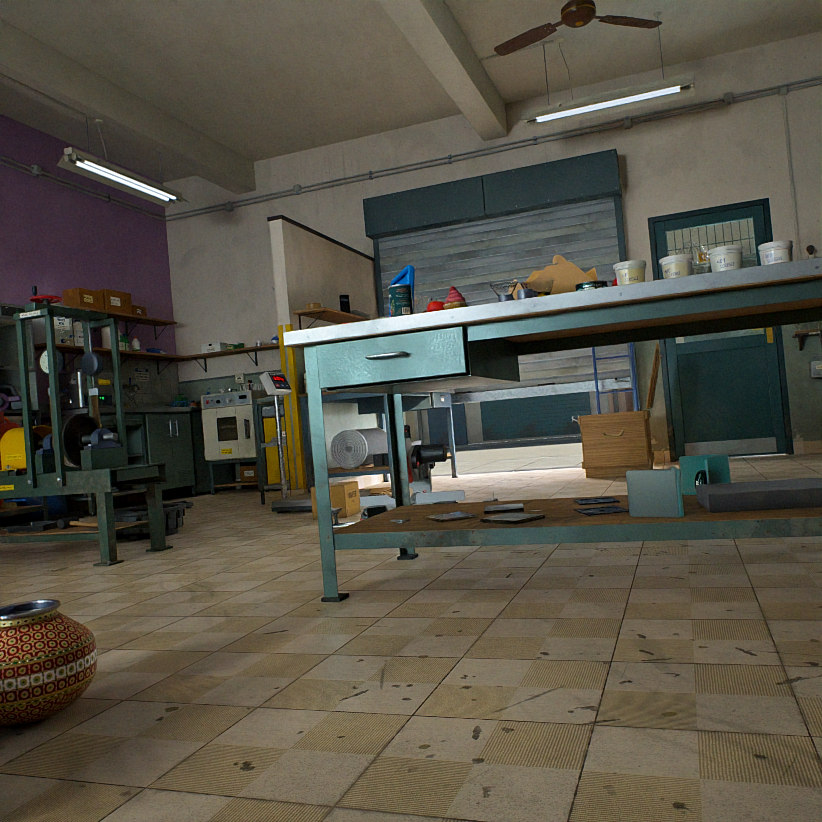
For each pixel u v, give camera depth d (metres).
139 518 4.051
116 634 2.011
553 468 6.754
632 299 1.854
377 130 7.137
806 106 5.961
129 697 1.489
